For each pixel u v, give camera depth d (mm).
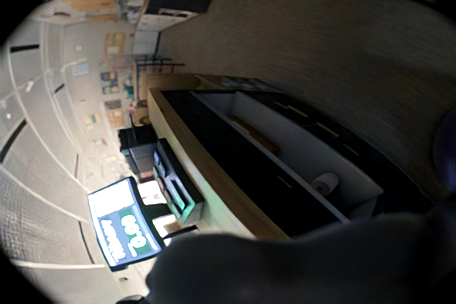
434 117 351
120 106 5096
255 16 892
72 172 2871
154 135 492
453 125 224
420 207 286
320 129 550
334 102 798
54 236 945
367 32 419
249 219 176
